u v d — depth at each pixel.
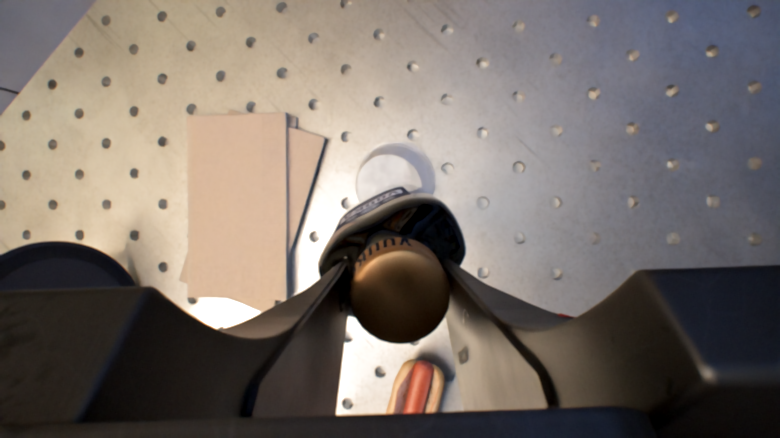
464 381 0.117
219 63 0.448
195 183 0.434
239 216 0.428
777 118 0.374
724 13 0.380
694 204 0.383
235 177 0.428
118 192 0.465
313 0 0.434
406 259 0.121
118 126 0.465
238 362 0.054
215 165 0.431
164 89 0.457
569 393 0.051
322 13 0.432
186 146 0.453
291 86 0.437
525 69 0.404
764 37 0.375
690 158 0.384
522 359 0.065
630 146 0.391
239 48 0.445
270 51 0.440
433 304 0.124
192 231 0.435
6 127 0.485
